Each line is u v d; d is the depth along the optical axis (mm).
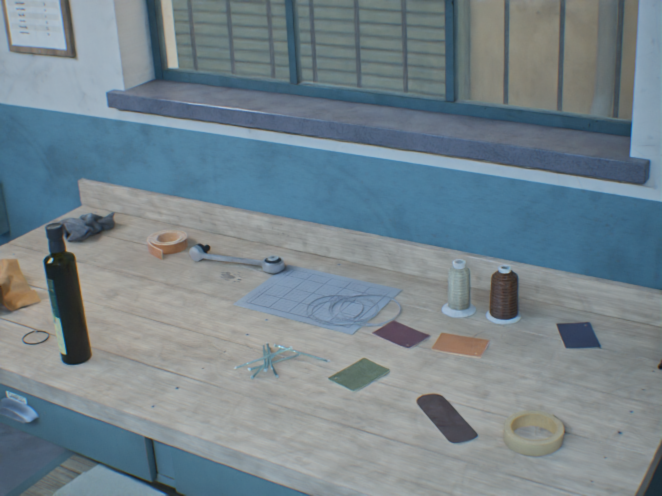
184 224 2580
